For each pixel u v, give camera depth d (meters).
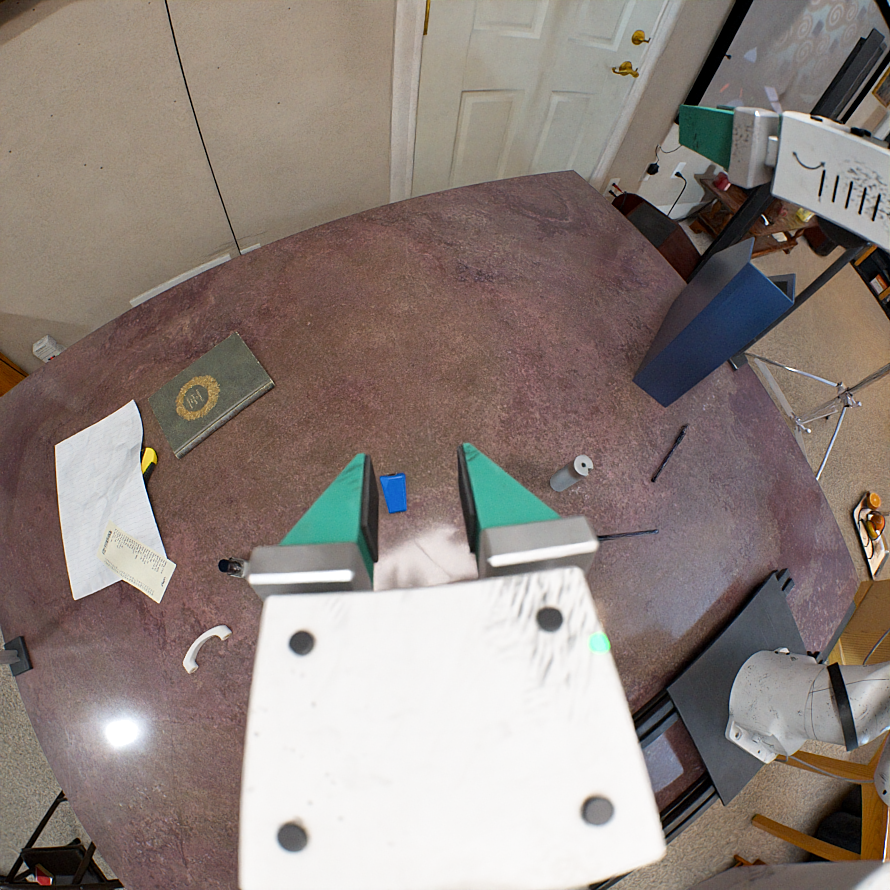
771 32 0.729
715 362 0.510
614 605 0.528
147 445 0.532
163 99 0.524
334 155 0.913
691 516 0.588
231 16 0.435
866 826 0.365
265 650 0.076
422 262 0.706
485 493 0.120
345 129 0.851
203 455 0.539
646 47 0.838
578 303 0.714
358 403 0.594
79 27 0.259
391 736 0.063
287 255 0.685
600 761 0.056
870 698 0.232
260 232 1.024
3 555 0.422
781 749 0.359
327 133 0.837
